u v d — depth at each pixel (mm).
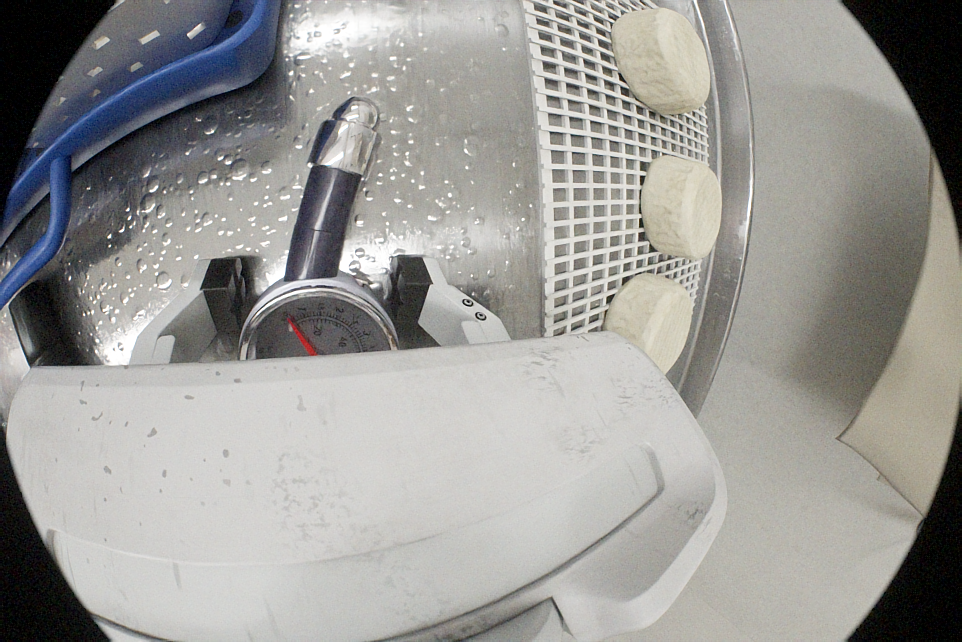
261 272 87
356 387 52
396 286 102
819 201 144
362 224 99
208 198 67
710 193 141
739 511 282
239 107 59
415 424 51
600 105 119
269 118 67
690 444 67
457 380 61
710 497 51
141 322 64
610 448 63
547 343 81
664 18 75
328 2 53
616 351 89
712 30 124
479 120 102
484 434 55
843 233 128
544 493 50
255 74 52
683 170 132
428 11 71
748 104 144
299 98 69
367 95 80
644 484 61
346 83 74
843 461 135
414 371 59
